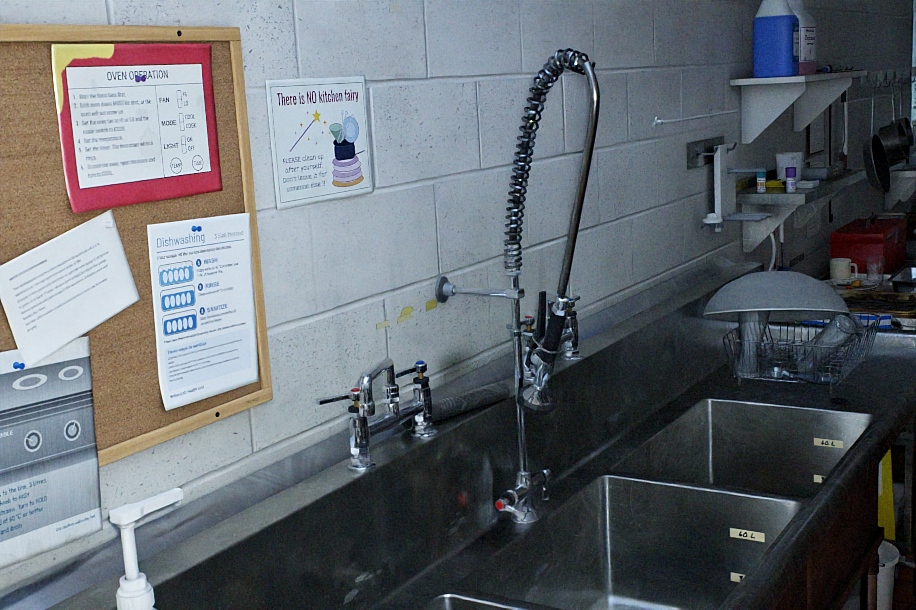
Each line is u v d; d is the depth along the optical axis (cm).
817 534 217.7
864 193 563.0
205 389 180.7
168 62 170.5
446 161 239.4
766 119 394.1
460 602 205.7
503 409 238.9
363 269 216.8
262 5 189.2
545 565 241.4
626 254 321.0
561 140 283.4
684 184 356.0
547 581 242.6
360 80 212.6
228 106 182.2
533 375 253.7
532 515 238.4
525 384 250.6
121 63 163.1
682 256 357.9
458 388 243.7
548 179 278.7
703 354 340.7
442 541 221.2
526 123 217.4
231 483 188.6
